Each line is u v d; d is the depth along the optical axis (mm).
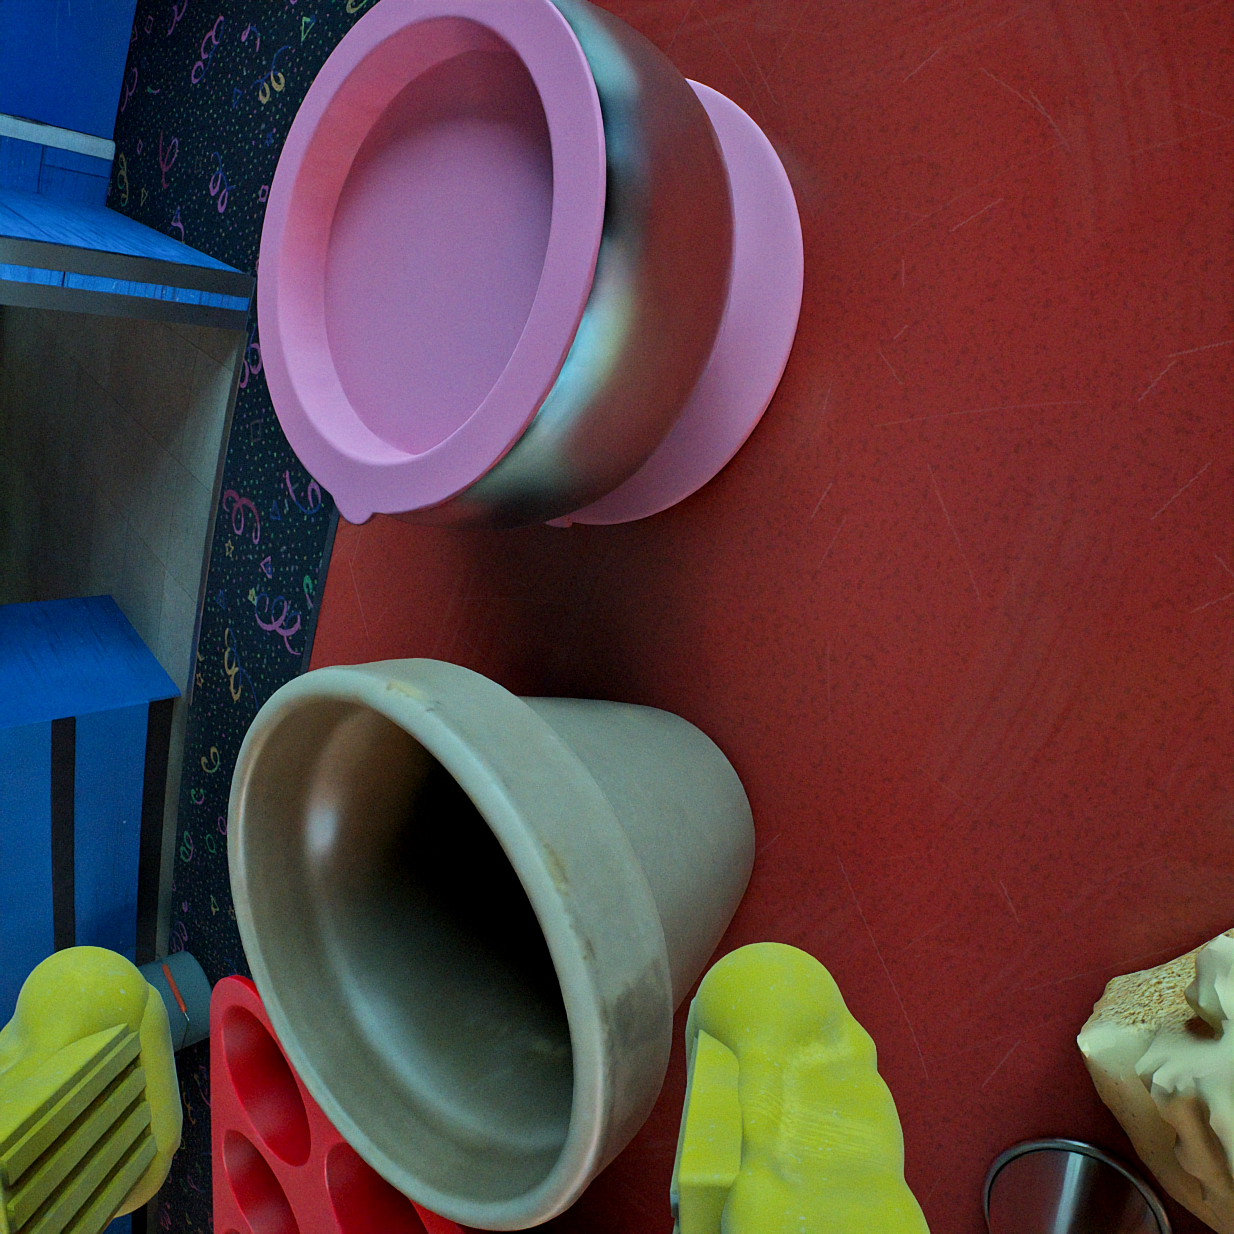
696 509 214
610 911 127
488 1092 177
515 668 261
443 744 131
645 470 219
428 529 281
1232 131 129
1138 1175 154
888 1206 61
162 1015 103
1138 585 150
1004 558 167
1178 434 143
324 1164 282
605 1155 127
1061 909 165
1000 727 171
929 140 165
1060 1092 166
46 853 2026
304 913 196
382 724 183
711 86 196
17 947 2077
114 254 1479
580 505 188
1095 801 159
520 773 132
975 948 178
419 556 286
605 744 169
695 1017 95
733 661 211
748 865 202
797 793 203
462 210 174
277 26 1616
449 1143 166
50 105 2054
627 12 209
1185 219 137
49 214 1777
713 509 211
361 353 200
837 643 193
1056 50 146
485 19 147
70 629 2223
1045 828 166
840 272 182
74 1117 82
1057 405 157
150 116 2054
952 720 177
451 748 130
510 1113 169
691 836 171
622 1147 136
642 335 151
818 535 193
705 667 217
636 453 175
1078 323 152
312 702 156
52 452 2755
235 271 1738
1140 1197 153
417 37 165
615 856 133
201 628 2038
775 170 187
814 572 195
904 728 185
